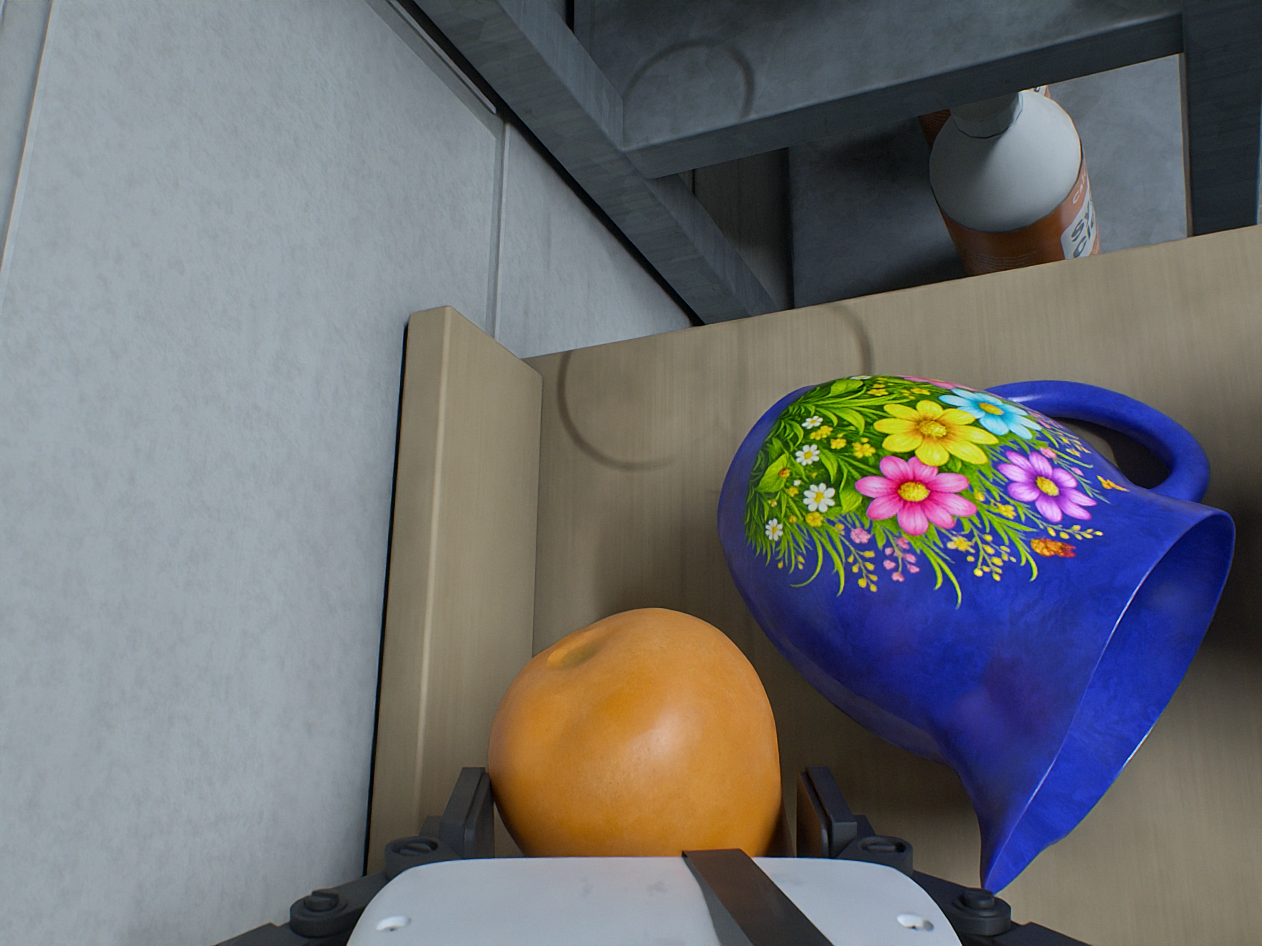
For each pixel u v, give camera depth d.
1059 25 0.485
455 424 0.425
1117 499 0.303
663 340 0.472
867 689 0.318
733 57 0.548
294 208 0.393
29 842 0.278
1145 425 0.375
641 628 0.282
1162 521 0.292
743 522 0.347
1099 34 0.478
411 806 0.378
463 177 0.496
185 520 0.334
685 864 0.218
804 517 0.326
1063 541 0.295
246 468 0.358
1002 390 0.393
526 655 0.451
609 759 0.259
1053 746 0.279
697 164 0.568
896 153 0.909
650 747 0.259
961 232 0.721
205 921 0.323
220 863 0.330
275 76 0.392
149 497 0.323
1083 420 0.391
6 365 0.287
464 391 0.433
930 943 0.187
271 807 0.351
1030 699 0.286
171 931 0.312
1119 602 0.278
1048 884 0.361
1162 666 0.354
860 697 0.323
